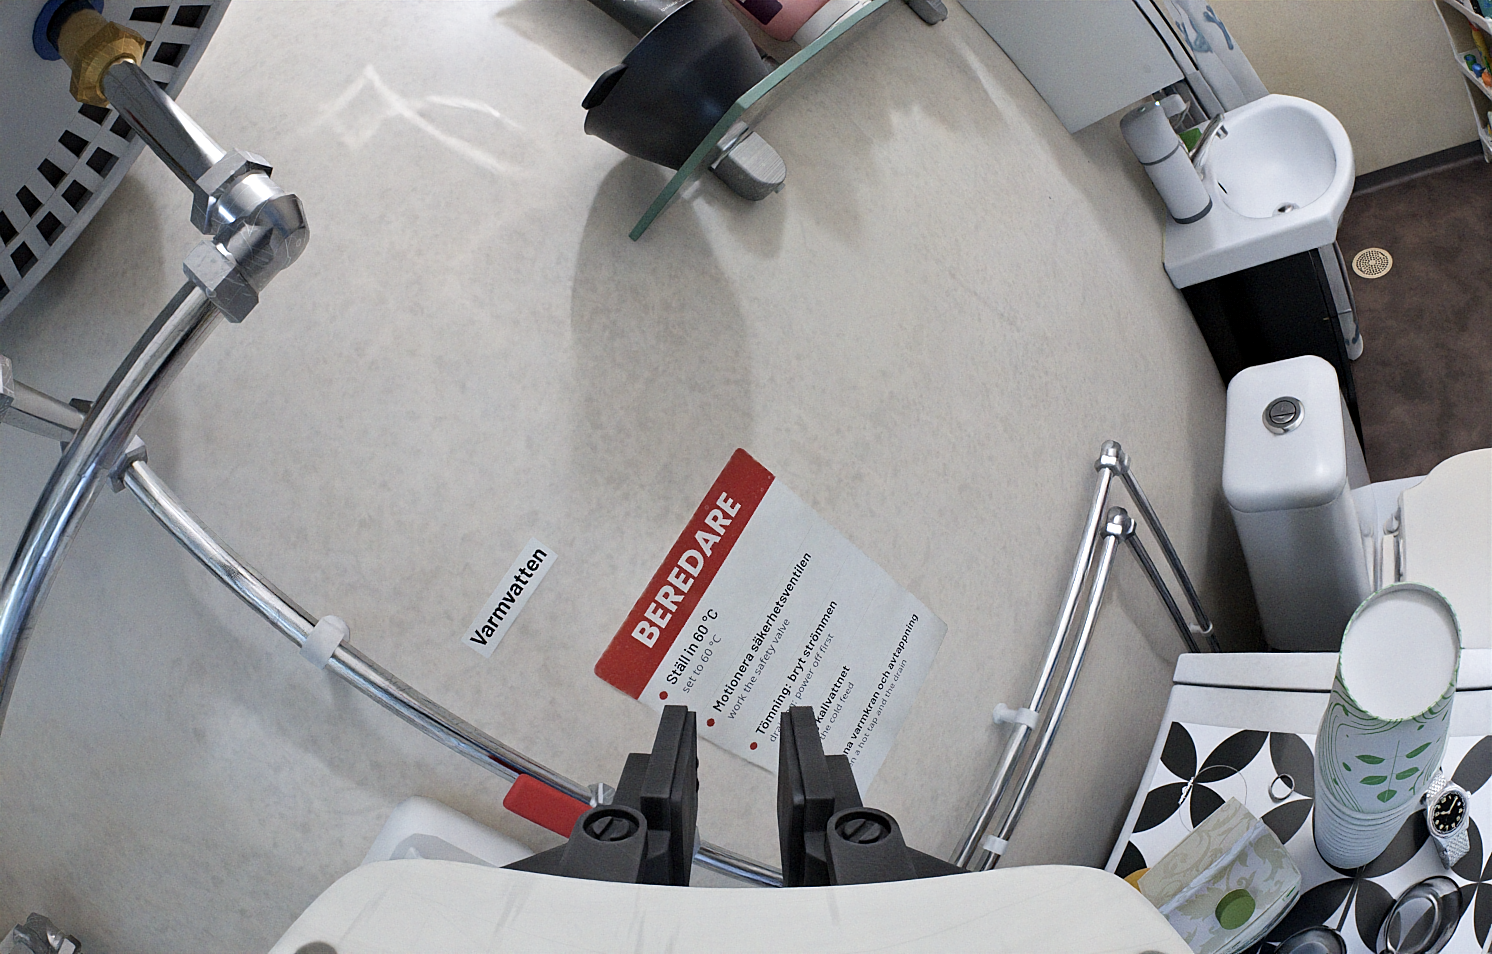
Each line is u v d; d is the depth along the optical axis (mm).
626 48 332
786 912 50
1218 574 725
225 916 162
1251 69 736
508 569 269
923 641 386
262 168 112
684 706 127
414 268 261
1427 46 524
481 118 283
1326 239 496
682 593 309
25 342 146
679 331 327
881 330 401
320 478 231
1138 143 680
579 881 54
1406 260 914
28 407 97
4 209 91
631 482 304
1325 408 472
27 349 147
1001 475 447
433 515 255
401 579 244
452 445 263
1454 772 143
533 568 274
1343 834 147
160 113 92
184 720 180
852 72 434
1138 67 500
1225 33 708
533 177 295
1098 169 666
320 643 193
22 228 108
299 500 225
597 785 248
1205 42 735
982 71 550
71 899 106
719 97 241
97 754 147
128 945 119
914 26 500
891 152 438
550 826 200
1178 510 642
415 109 264
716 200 350
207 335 109
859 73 438
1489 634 283
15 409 90
